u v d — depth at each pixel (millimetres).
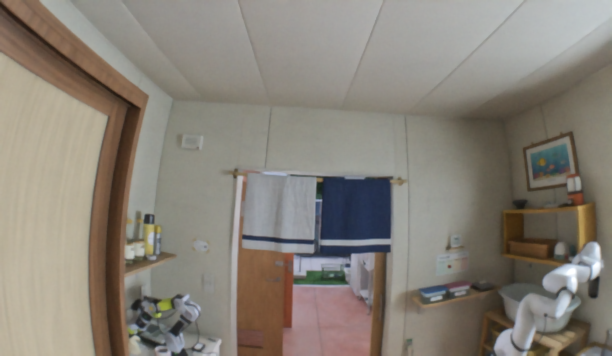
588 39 689
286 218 1317
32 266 193
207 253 1251
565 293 513
